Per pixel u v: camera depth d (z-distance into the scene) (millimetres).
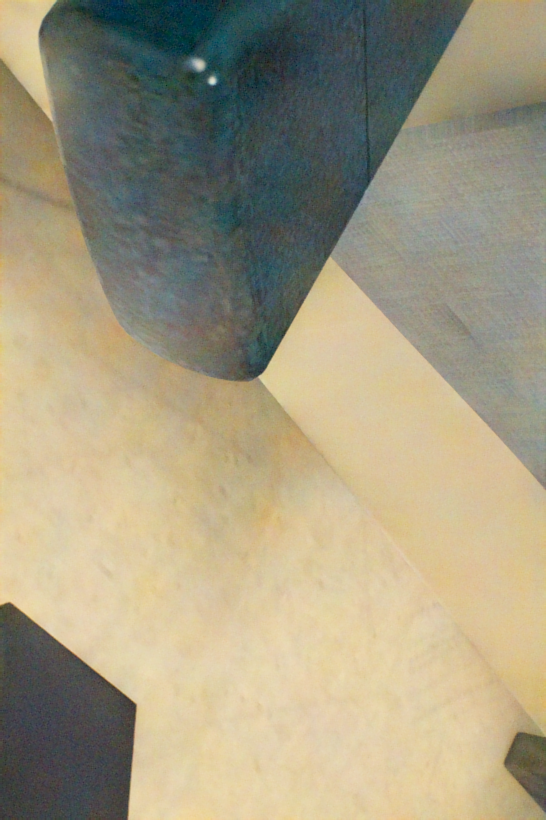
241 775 378
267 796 387
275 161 95
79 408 327
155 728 353
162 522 349
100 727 72
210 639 365
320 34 94
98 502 334
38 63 189
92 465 331
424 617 435
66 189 319
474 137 147
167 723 356
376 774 424
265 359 109
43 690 70
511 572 253
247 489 371
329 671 403
